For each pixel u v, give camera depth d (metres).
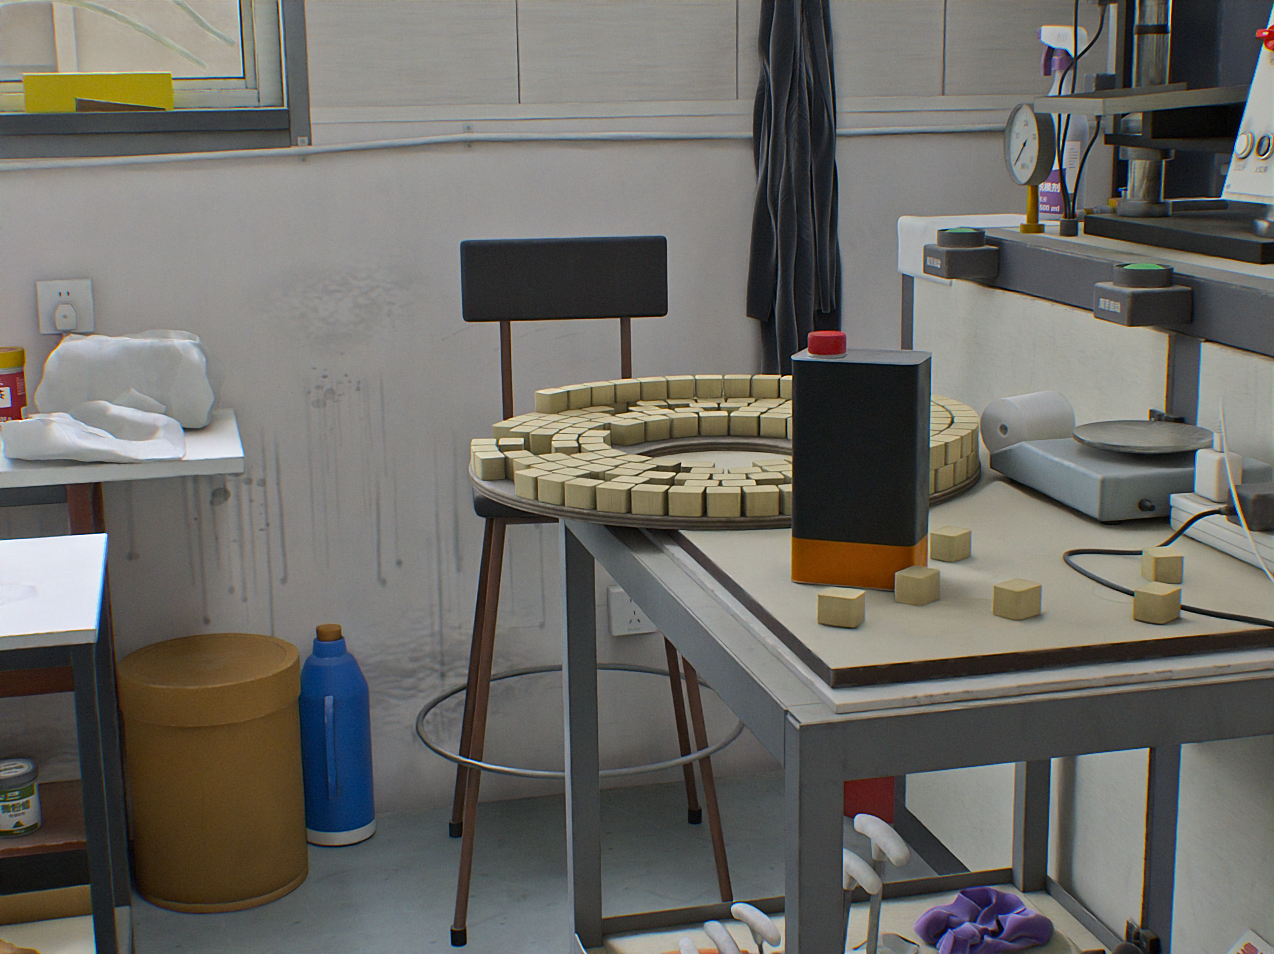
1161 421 1.901
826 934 1.363
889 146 3.413
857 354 1.577
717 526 1.779
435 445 3.322
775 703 1.375
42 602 2.316
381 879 3.156
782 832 3.325
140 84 3.108
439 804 3.463
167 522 3.235
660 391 2.268
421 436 3.313
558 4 3.215
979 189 3.472
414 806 3.452
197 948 2.917
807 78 3.284
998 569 1.628
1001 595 1.482
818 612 1.473
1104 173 3.527
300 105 3.143
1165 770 2.101
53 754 3.270
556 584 3.431
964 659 1.393
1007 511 1.837
